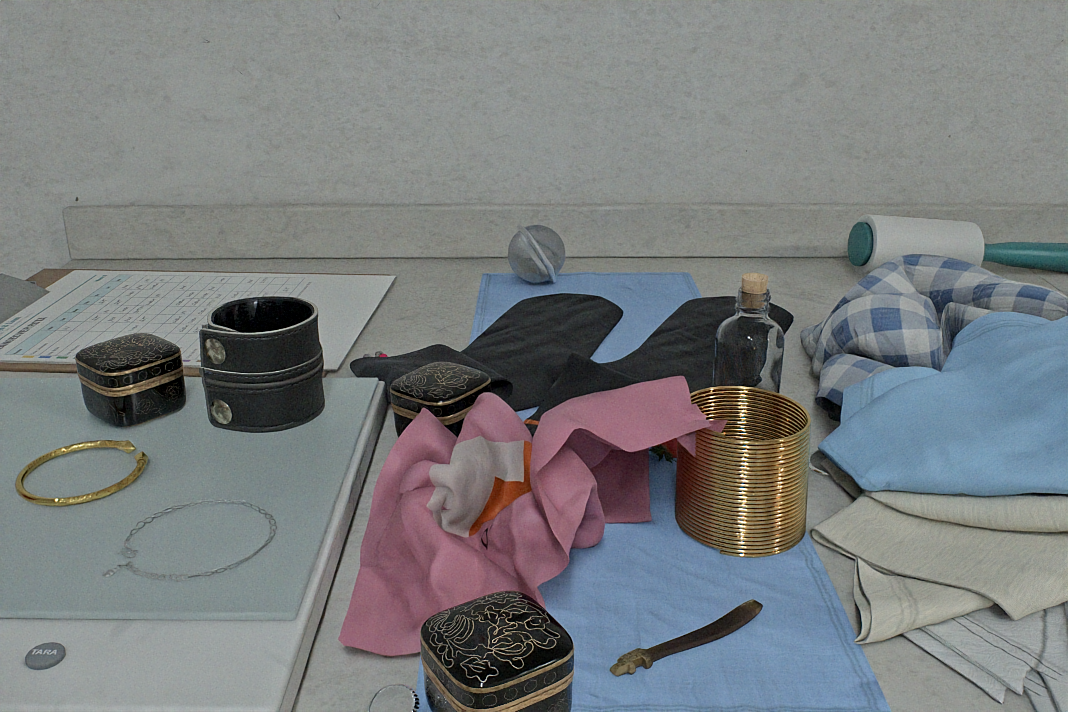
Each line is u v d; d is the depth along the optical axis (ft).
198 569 1.471
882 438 1.773
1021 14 2.957
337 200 3.167
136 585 1.433
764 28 2.975
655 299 2.809
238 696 1.242
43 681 1.264
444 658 1.222
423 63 3.012
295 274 2.984
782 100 3.053
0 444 1.833
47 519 1.596
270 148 3.106
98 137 3.091
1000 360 1.866
